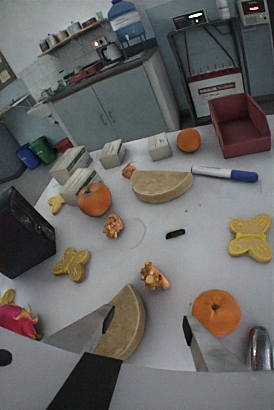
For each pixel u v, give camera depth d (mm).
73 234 446
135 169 486
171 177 408
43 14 1581
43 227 425
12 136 2929
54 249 426
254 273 257
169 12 1495
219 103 492
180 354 221
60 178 594
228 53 1681
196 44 1684
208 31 1554
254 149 402
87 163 630
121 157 567
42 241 394
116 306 267
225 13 1211
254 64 1694
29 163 2910
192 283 282
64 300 336
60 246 435
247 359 189
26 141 2988
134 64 1497
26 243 380
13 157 2941
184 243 333
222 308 201
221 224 330
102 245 394
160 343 239
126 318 251
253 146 397
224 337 217
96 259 376
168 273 307
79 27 1589
